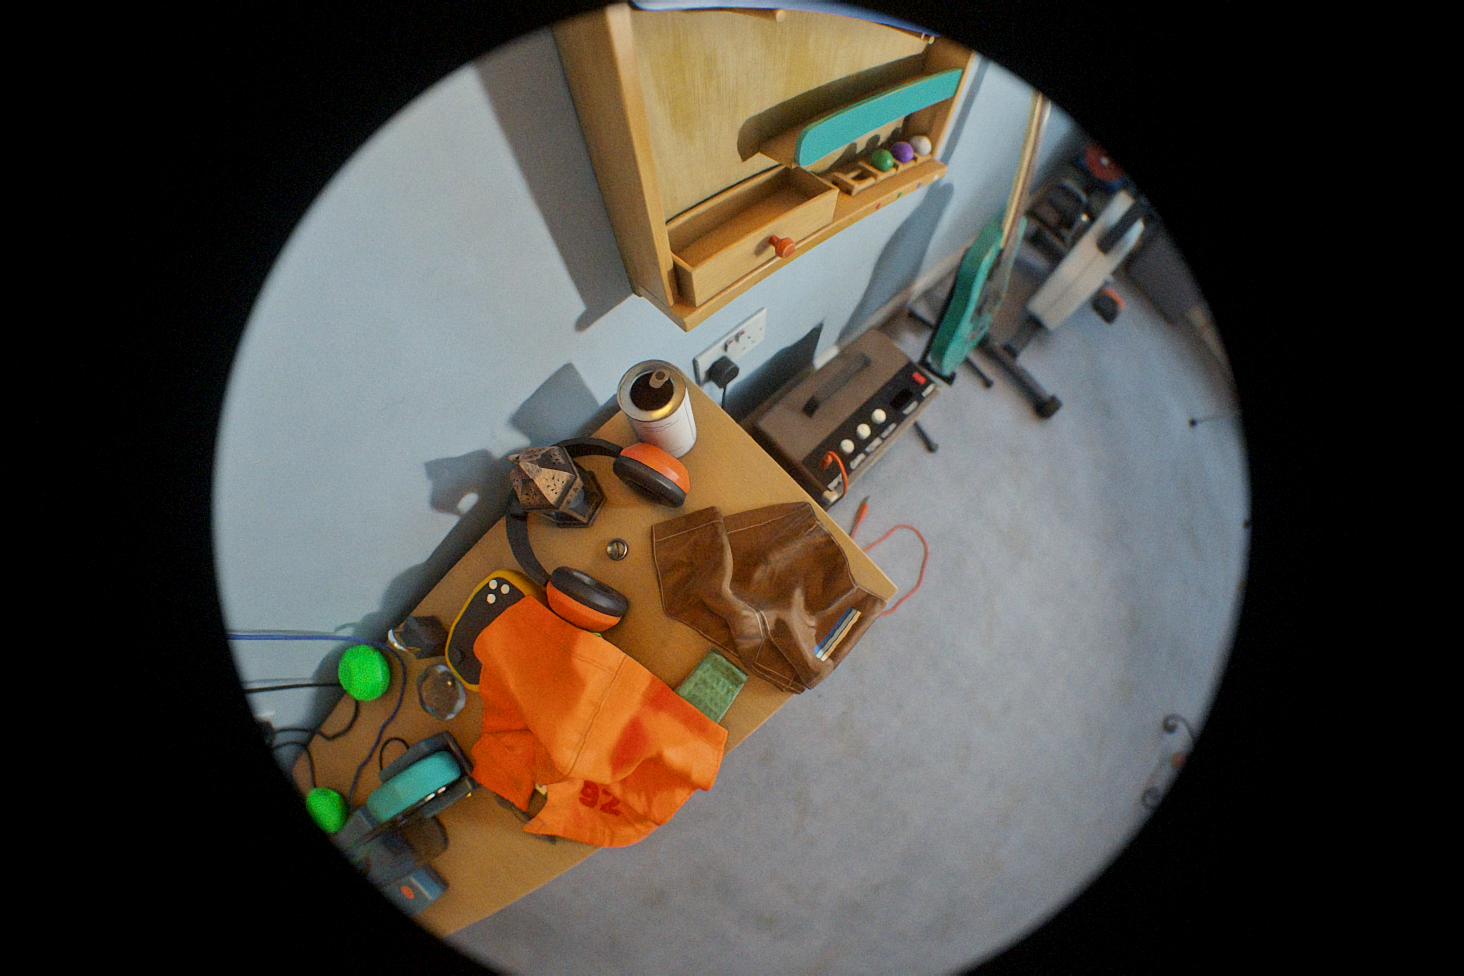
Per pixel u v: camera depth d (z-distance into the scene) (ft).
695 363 1.978
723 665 1.366
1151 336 3.910
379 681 1.271
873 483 3.455
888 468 3.483
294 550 0.837
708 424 1.619
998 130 1.839
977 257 1.996
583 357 1.366
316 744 1.297
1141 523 3.325
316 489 0.808
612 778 1.201
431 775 1.049
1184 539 3.263
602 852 2.784
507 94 0.479
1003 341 3.788
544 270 0.952
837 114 0.849
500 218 0.729
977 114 1.530
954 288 2.512
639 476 1.281
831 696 3.085
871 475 3.471
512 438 1.402
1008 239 1.910
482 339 0.975
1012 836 2.690
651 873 2.741
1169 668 2.943
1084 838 2.581
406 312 0.725
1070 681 3.014
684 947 2.530
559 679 1.191
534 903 2.614
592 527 1.536
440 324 0.830
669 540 1.506
